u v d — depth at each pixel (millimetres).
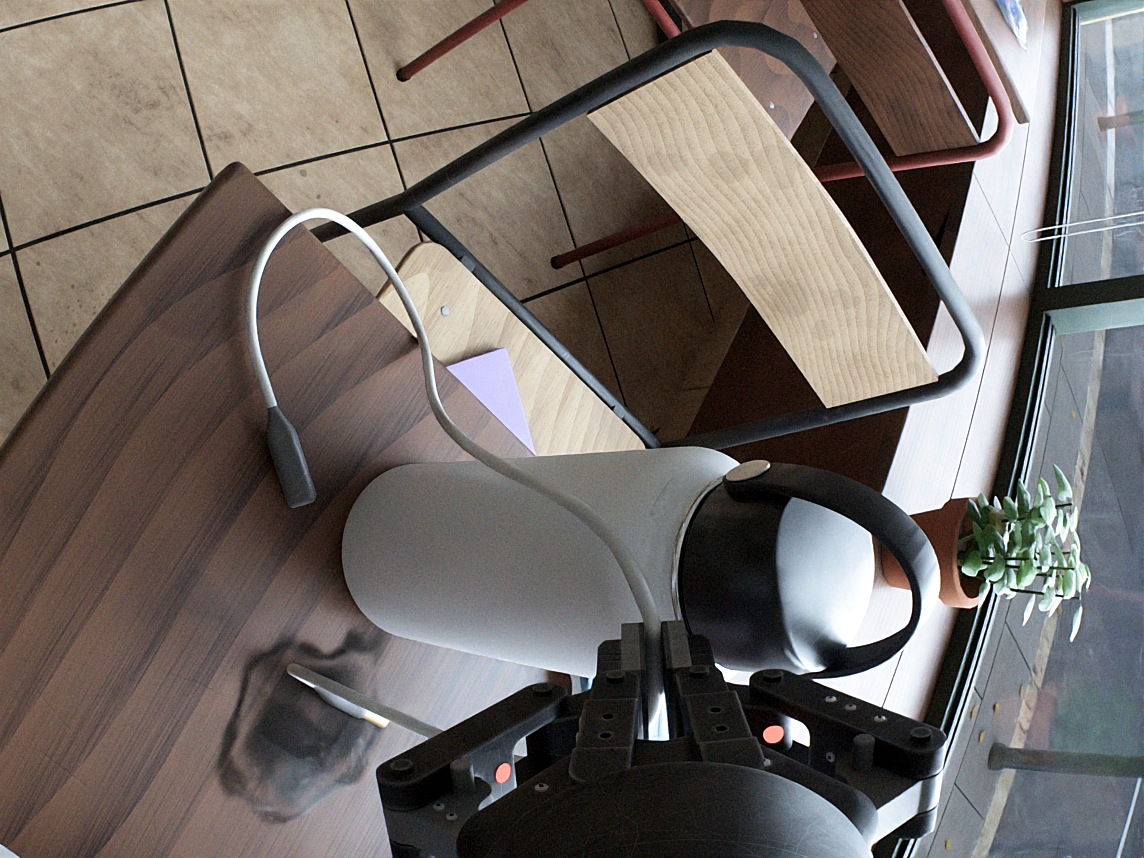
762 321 1716
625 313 1655
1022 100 1214
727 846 114
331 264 449
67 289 1007
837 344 829
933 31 2094
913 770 176
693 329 1777
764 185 716
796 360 864
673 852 114
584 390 954
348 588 443
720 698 202
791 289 800
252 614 407
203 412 399
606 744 185
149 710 366
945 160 1012
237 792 390
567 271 1569
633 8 1745
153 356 384
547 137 1561
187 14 1122
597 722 195
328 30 1278
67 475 352
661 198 1746
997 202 1369
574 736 220
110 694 355
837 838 125
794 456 1407
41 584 339
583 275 1597
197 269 401
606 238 1461
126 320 376
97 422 364
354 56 1308
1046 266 1470
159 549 379
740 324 1756
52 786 329
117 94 1054
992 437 1259
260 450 417
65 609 346
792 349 855
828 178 1169
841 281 772
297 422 432
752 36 595
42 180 984
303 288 438
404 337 476
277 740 407
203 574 393
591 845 120
